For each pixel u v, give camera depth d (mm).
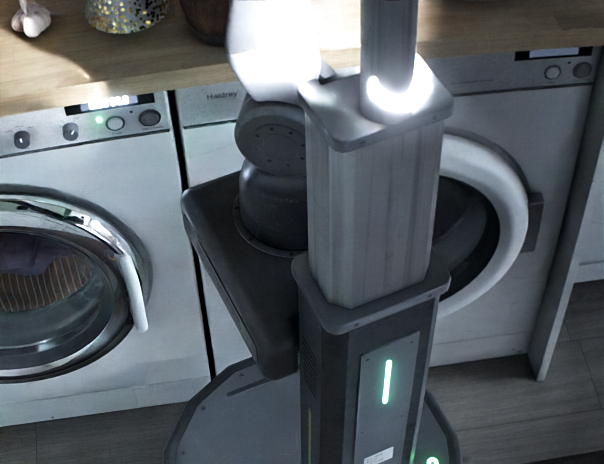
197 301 2030
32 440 2354
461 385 2269
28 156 1686
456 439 1934
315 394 1380
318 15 1484
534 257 1977
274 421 2006
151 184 1760
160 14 1518
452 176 1715
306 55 1188
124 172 1732
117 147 1684
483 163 1695
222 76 1472
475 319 2137
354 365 1279
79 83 1471
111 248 1817
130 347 2139
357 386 1322
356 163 1013
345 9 1484
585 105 1642
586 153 1717
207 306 2048
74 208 1766
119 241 1825
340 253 1136
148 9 1502
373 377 1314
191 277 1969
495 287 2050
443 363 2271
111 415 2359
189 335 2119
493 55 1543
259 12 1131
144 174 1739
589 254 2172
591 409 2188
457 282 1979
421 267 1192
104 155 1697
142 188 1766
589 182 1729
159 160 1714
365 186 1046
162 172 1738
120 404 2315
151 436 2317
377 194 1062
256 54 1176
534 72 1573
